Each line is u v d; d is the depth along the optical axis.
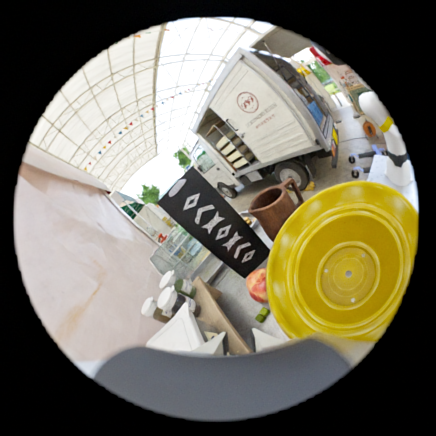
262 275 0.281
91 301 0.212
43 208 0.180
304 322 0.124
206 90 6.587
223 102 1.170
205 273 0.576
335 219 0.213
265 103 0.893
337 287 0.161
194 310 0.256
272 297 0.169
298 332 0.102
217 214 0.333
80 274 0.253
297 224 0.260
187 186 0.305
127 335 0.214
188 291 0.319
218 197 0.324
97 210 0.709
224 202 0.329
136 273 0.617
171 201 0.306
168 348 0.128
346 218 0.192
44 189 0.218
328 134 0.892
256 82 0.717
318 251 0.239
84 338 0.088
